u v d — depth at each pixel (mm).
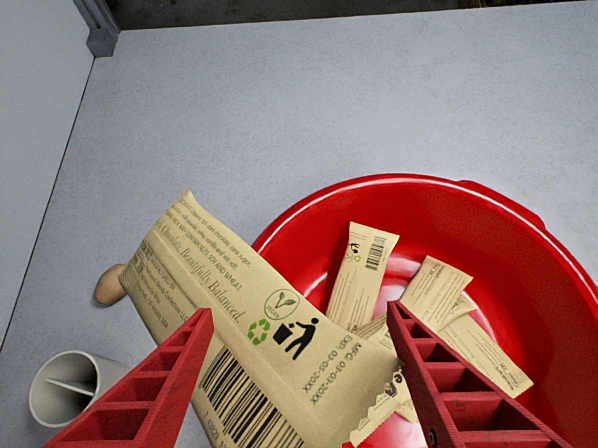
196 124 689
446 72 702
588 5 752
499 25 745
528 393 450
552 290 416
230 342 129
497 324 499
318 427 104
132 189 637
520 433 71
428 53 726
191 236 174
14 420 494
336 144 649
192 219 183
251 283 141
